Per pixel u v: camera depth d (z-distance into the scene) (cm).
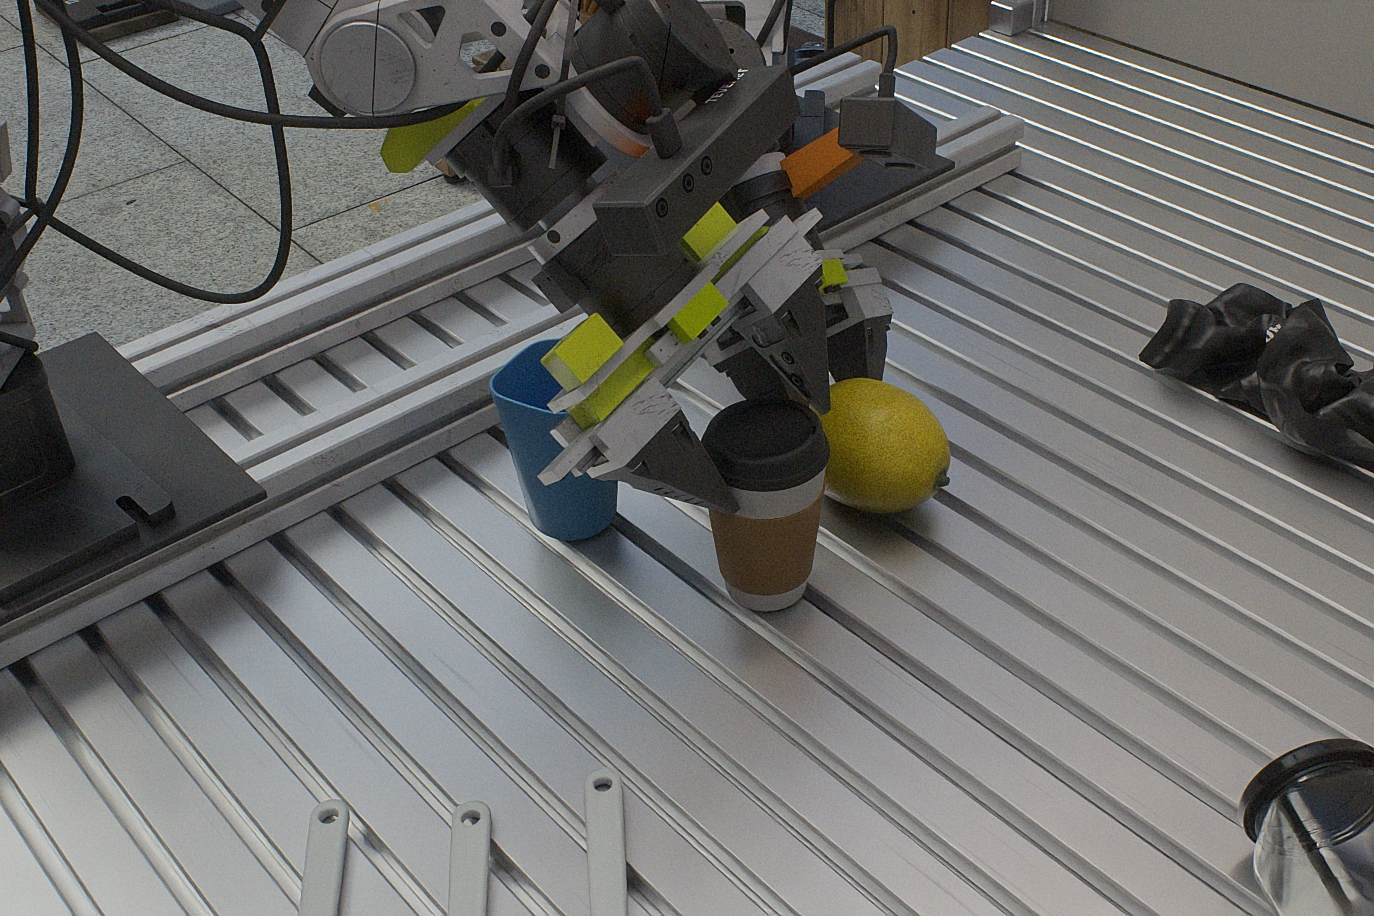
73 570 81.0
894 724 76.7
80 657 82.4
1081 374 99.7
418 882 69.9
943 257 112.1
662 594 84.6
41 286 293.1
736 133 68.0
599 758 76.9
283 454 89.4
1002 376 99.9
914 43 197.8
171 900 69.6
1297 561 84.6
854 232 112.7
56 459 84.8
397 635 82.8
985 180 120.6
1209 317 97.4
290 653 83.8
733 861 70.4
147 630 83.9
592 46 69.4
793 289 77.5
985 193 120.7
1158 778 72.9
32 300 289.1
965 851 70.0
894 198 114.1
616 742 76.1
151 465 88.0
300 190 320.6
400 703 78.8
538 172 71.9
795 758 74.8
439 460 97.1
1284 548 85.5
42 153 339.6
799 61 303.8
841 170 88.3
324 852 70.6
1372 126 203.9
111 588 84.3
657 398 73.3
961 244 114.1
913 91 135.0
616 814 71.6
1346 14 124.0
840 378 93.3
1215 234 113.2
